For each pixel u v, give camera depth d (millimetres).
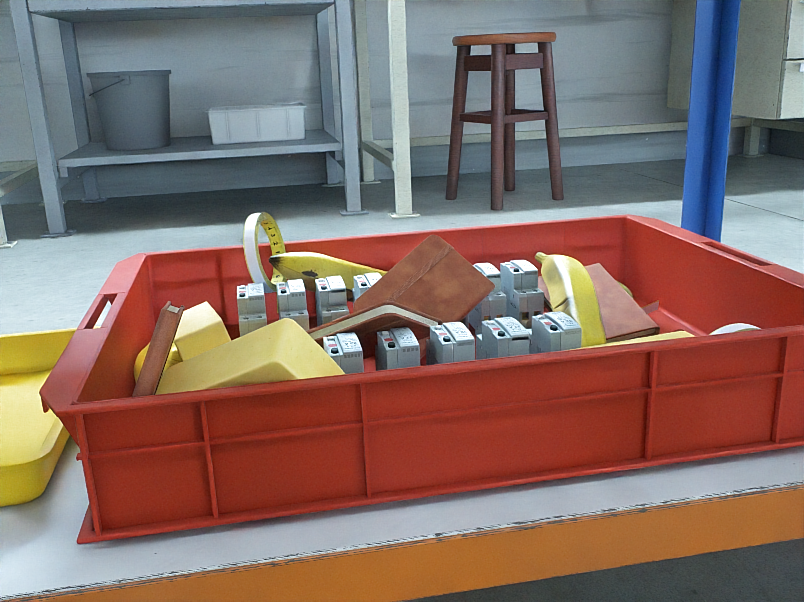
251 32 2710
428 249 799
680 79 2868
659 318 860
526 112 2409
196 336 608
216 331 612
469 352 633
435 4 2796
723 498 543
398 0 2063
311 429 512
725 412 574
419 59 2840
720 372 563
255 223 810
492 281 814
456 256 799
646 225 904
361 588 508
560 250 949
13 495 557
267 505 527
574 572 536
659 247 880
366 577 507
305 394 509
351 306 921
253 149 2258
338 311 775
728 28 941
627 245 955
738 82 2536
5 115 2642
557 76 2951
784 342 563
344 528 522
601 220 948
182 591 485
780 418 578
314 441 520
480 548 517
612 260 966
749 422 580
